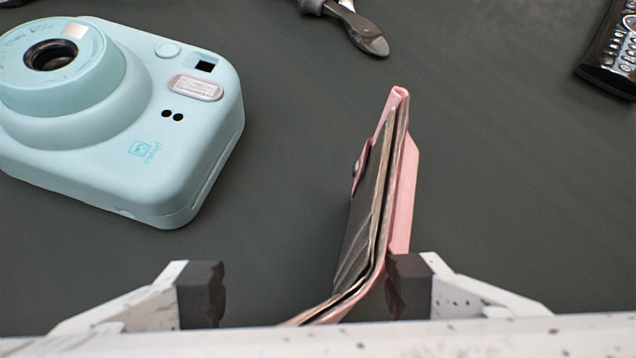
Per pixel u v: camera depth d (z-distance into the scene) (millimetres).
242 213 202
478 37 307
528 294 191
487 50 299
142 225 193
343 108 251
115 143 167
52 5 282
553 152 246
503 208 218
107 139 167
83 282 175
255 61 268
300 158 225
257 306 176
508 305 74
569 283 196
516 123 257
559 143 251
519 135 251
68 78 149
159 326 84
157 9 290
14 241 183
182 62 198
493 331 54
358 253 115
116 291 174
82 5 285
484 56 294
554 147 248
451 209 215
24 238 184
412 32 303
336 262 191
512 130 253
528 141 249
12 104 150
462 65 286
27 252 180
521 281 195
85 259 181
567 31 323
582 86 285
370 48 277
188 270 96
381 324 57
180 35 276
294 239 196
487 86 275
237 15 295
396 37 298
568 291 194
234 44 276
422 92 266
